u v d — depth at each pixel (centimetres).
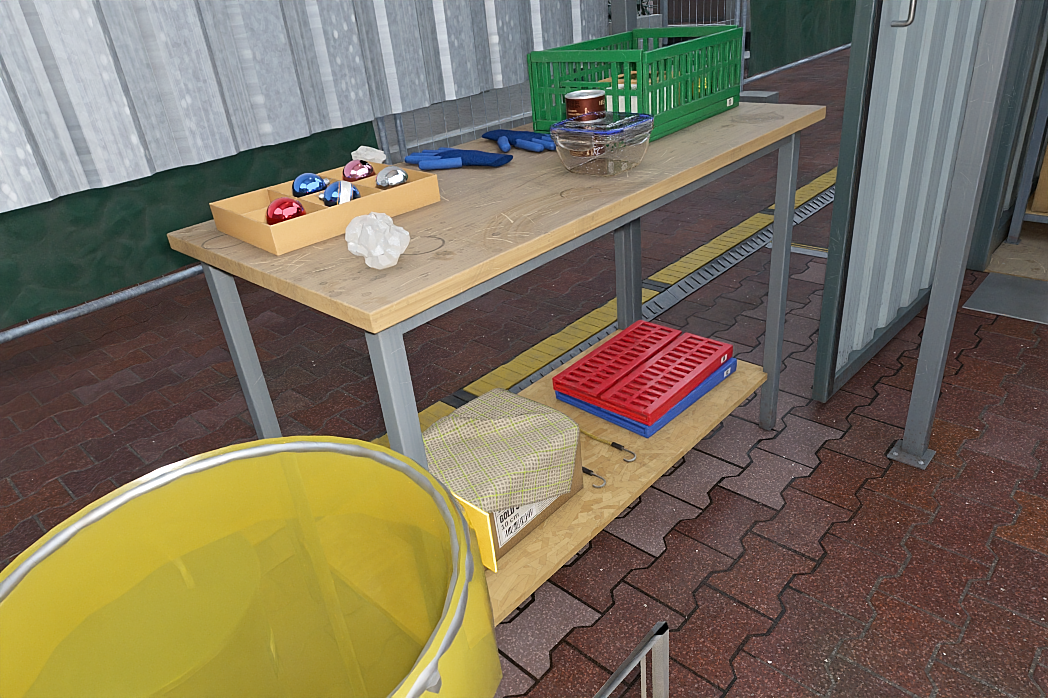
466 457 140.0
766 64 603.8
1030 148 274.8
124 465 211.9
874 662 131.2
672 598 148.6
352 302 84.4
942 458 179.6
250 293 326.4
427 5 148.5
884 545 156.0
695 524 167.1
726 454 189.3
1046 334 227.7
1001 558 149.7
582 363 188.7
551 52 147.6
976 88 140.4
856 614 140.7
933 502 166.0
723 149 131.9
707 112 156.3
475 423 146.1
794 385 215.5
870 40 157.4
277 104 129.2
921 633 135.6
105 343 292.3
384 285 88.2
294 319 295.4
